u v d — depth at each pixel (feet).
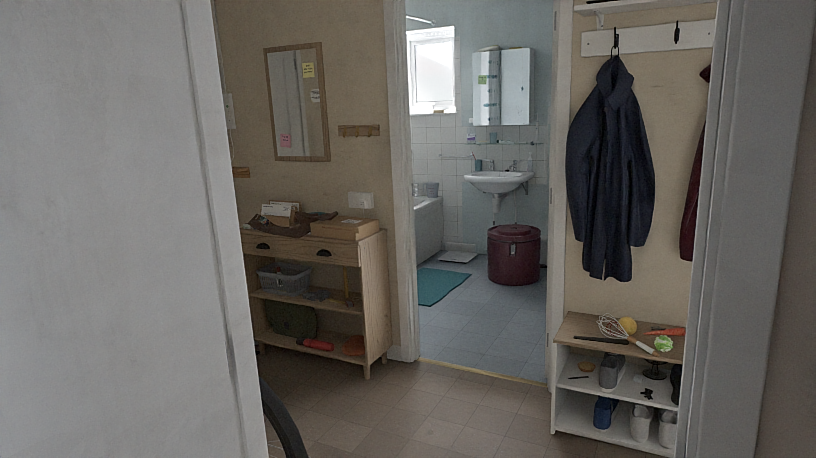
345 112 9.310
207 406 3.093
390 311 9.778
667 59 6.848
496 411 8.280
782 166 1.667
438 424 8.018
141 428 2.709
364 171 9.425
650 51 6.861
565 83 7.454
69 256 2.320
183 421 2.945
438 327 11.428
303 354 10.475
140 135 2.579
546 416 8.092
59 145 2.247
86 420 2.445
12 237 2.114
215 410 3.151
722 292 1.834
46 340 2.260
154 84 2.626
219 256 3.236
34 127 2.155
